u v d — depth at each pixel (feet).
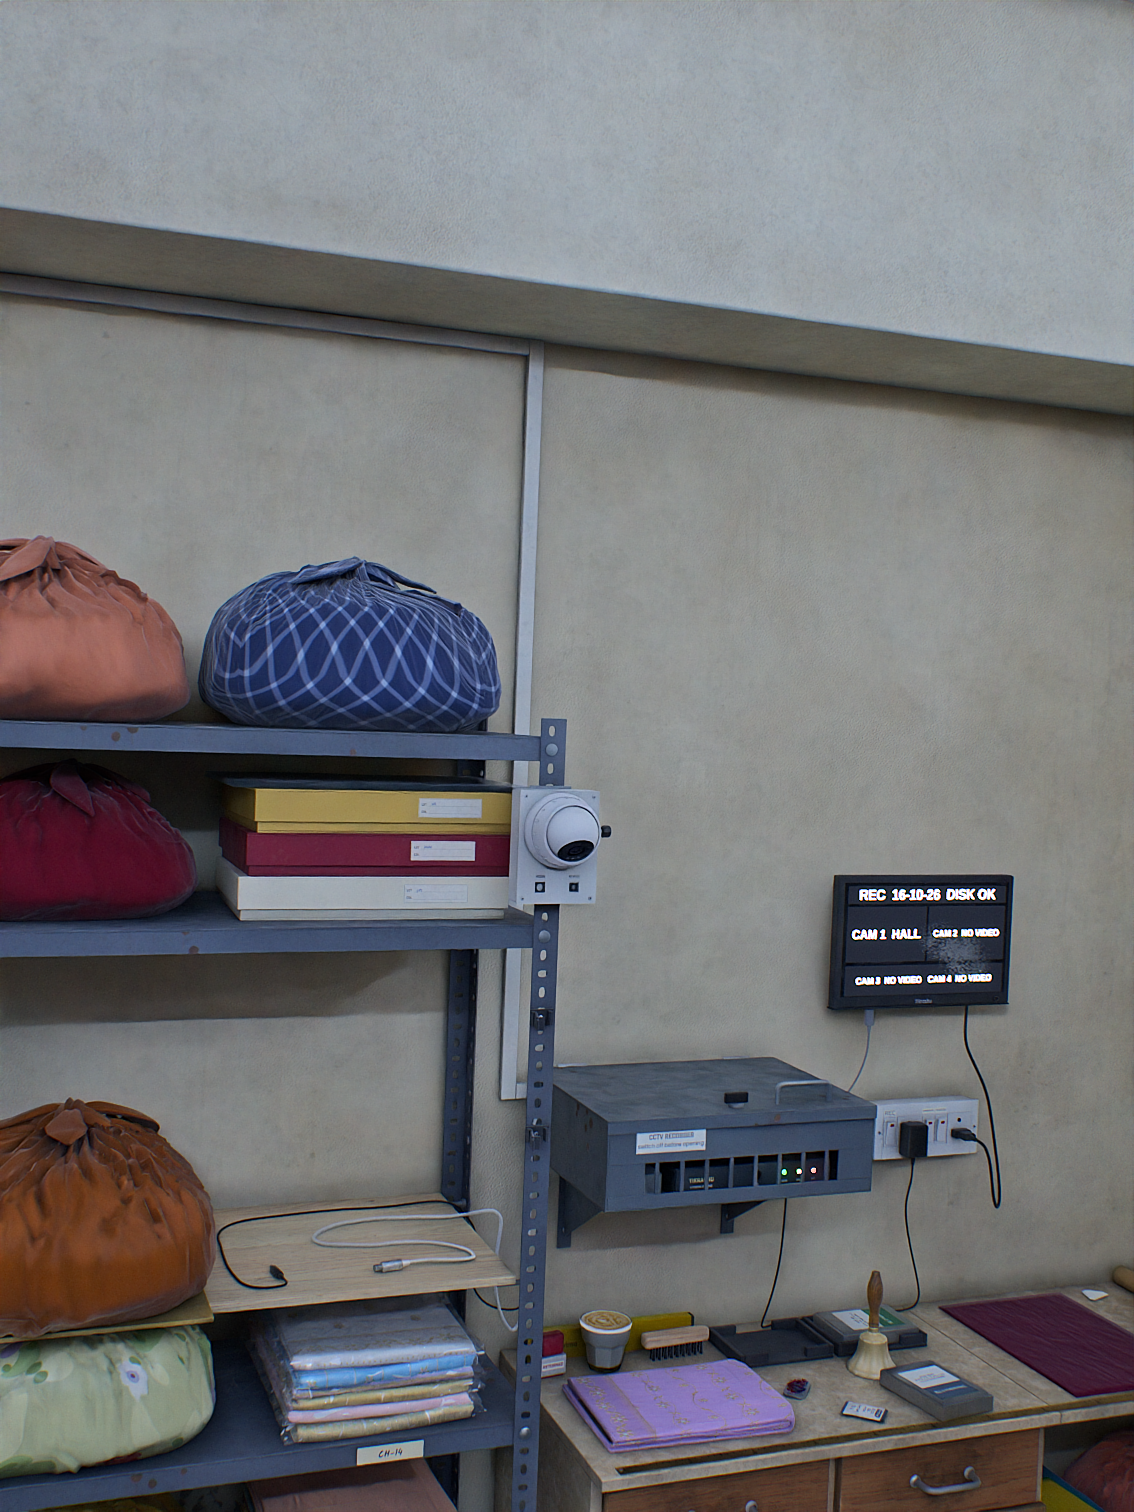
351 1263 7.105
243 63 6.583
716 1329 8.627
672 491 8.534
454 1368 7.021
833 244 7.595
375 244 6.813
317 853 6.815
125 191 6.441
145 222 6.475
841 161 7.590
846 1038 9.071
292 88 6.659
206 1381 6.746
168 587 7.624
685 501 8.563
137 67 6.436
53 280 7.334
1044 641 9.429
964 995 9.049
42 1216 6.092
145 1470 6.486
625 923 8.551
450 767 8.164
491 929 6.907
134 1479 6.469
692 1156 7.512
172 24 6.477
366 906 6.901
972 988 9.060
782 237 7.497
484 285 7.171
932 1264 9.348
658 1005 8.642
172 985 7.716
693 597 8.606
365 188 6.787
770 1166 7.746
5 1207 6.038
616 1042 8.564
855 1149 7.828
